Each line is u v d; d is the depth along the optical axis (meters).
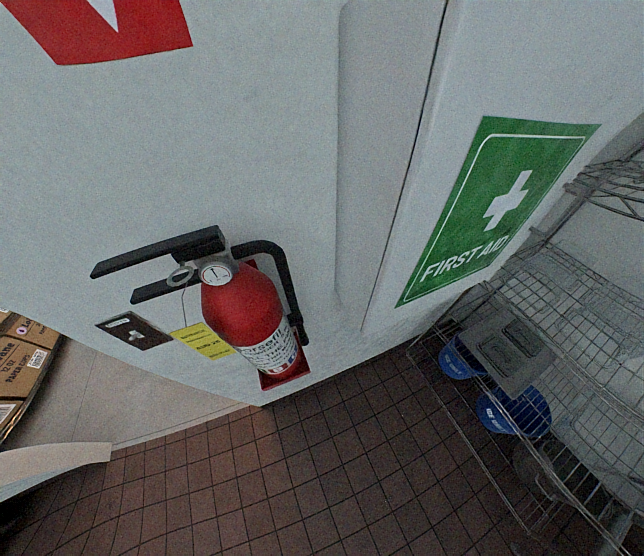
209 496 0.875
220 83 0.136
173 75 0.120
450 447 0.979
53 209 0.140
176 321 0.319
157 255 0.155
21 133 0.103
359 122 0.160
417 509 0.806
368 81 0.130
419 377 1.267
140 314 0.275
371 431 1.078
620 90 0.132
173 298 0.281
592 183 0.512
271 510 0.841
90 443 0.891
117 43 0.095
